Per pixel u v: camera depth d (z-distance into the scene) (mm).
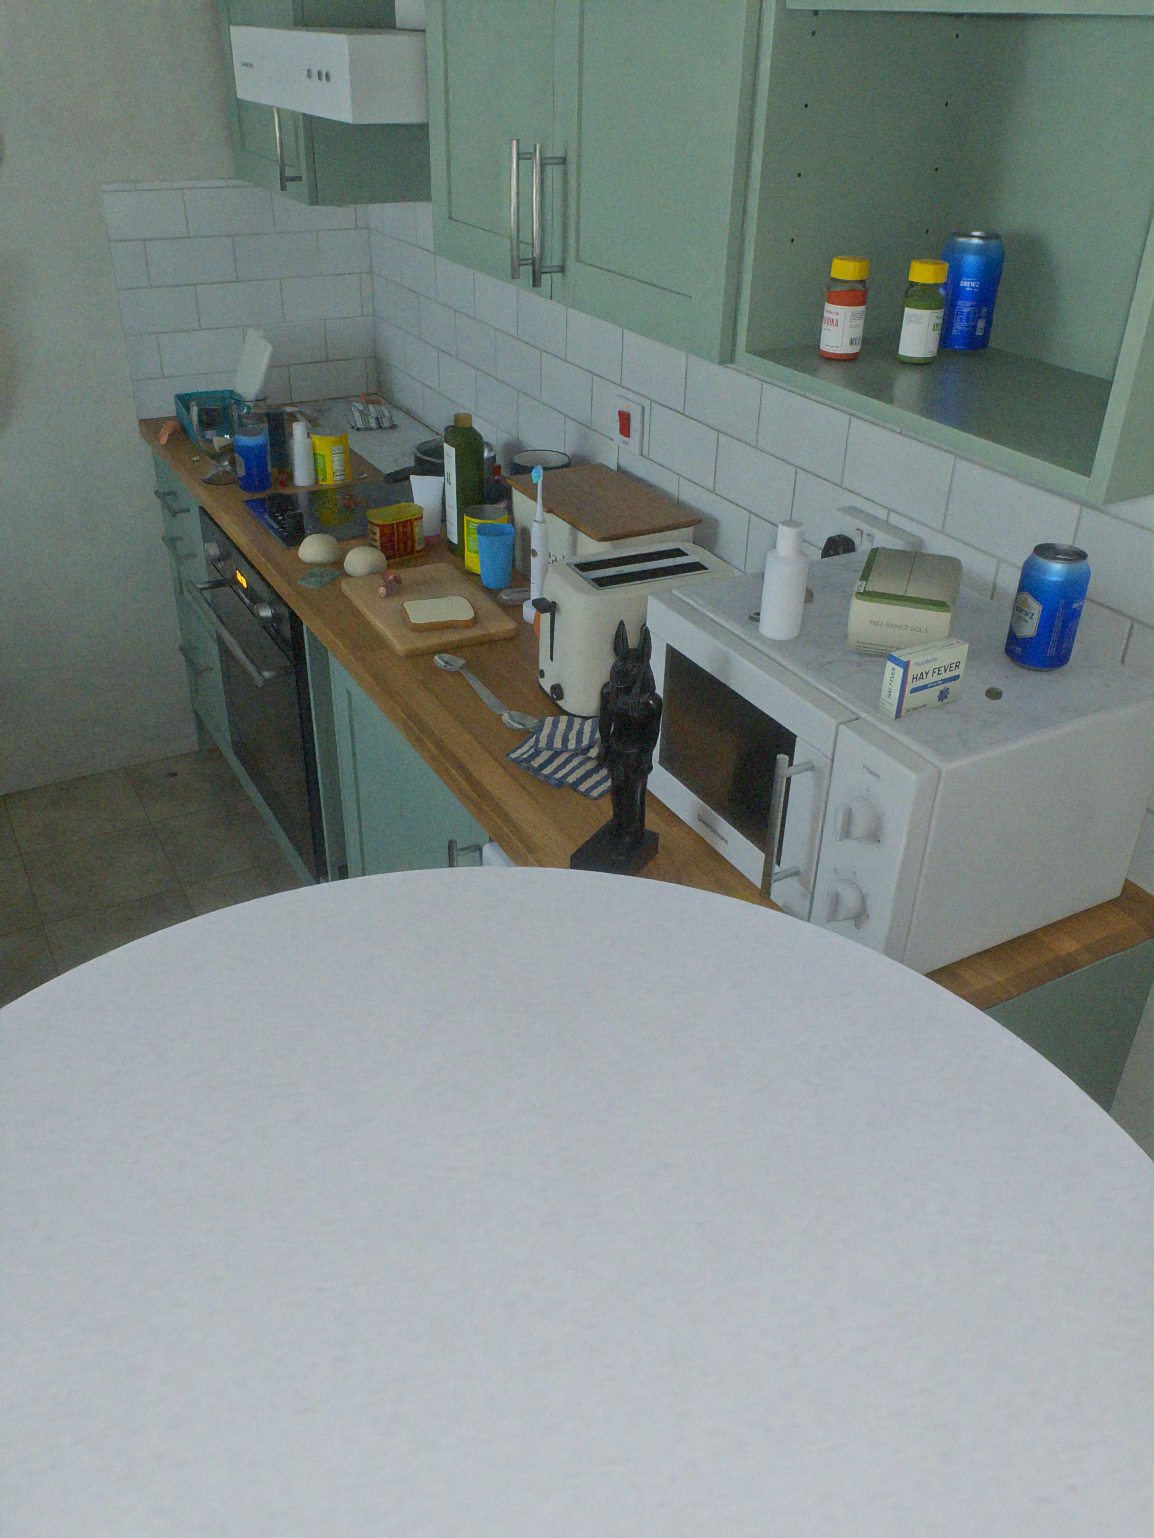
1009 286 1403
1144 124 1218
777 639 1356
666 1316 715
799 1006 942
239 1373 679
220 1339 696
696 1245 757
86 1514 614
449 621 1960
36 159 2633
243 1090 856
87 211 2723
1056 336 1364
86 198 2711
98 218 2739
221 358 2994
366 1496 625
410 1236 757
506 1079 870
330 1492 626
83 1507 617
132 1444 644
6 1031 899
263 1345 694
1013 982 1320
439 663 1890
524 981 959
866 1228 770
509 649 1948
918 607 1284
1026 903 1317
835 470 1750
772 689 1289
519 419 2563
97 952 2714
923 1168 811
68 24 2552
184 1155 807
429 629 1957
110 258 2787
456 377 2784
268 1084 861
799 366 1340
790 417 1808
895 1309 722
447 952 986
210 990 942
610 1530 613
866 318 1453
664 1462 643
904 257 1439
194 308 2912
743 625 1390
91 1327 701
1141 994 1481
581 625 1671
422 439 2880
